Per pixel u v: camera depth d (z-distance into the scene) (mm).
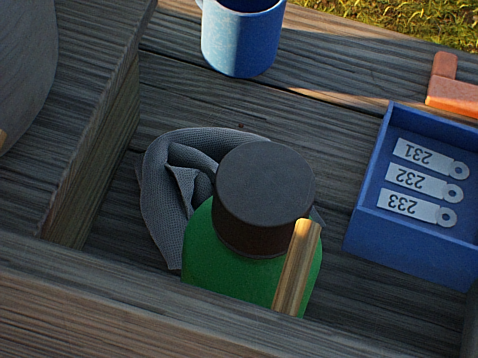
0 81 531
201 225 537
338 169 836
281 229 475
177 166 794
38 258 383
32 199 582
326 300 760
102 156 738
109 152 758
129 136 816
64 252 386
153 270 760
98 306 378
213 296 381
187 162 785
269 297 523
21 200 580
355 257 786
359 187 827
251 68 871
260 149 497
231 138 807
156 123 846
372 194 820
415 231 723
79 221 725
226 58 859
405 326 754
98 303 376
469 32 1999
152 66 883
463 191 831
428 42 937
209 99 867
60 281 378
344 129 863
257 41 837
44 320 412
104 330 400
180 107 859
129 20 675
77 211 710
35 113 596
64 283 378
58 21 668
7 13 503
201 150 809
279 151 497
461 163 847
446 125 838
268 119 861
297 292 440
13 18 512
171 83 874
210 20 833
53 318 406
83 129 616
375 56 919
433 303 769
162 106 857
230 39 834
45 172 594
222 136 808
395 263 775
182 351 394
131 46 668
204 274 527
